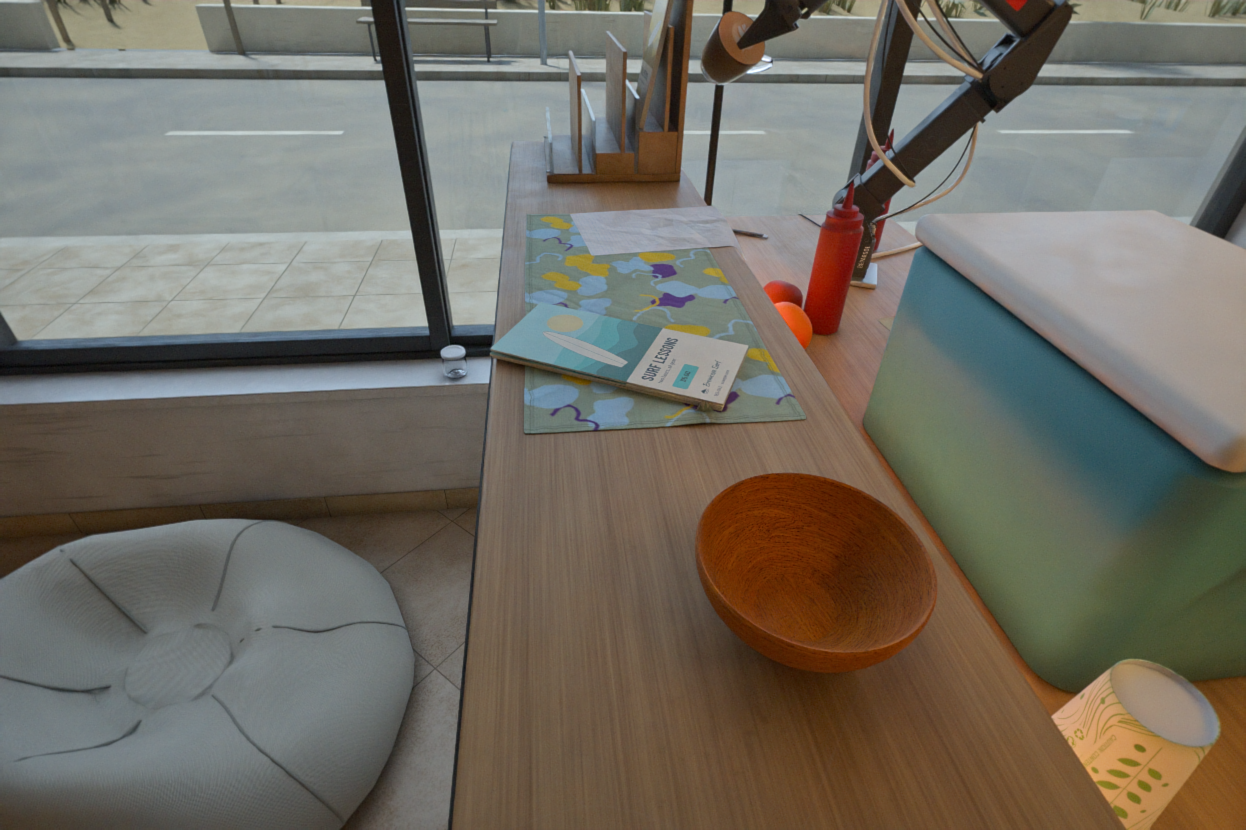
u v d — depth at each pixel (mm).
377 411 1651
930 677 329
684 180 1015
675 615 355
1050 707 476
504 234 815
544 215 867
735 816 274
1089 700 386
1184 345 414
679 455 467
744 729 304
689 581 375
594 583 372
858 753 297
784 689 321
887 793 283
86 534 1761
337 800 1142
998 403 516
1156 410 381
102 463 1645
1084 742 384
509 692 316
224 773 1044
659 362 553
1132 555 407
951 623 356
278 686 1217
